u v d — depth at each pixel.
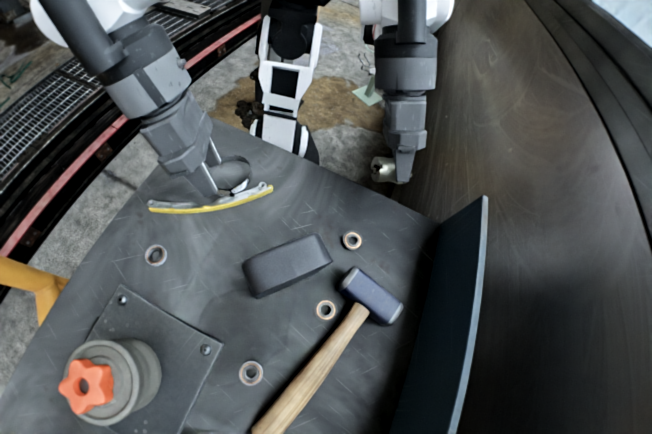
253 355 0.307
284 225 0.400
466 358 0.246
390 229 0.440
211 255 0.353
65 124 1.201
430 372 0.288
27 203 1.014
